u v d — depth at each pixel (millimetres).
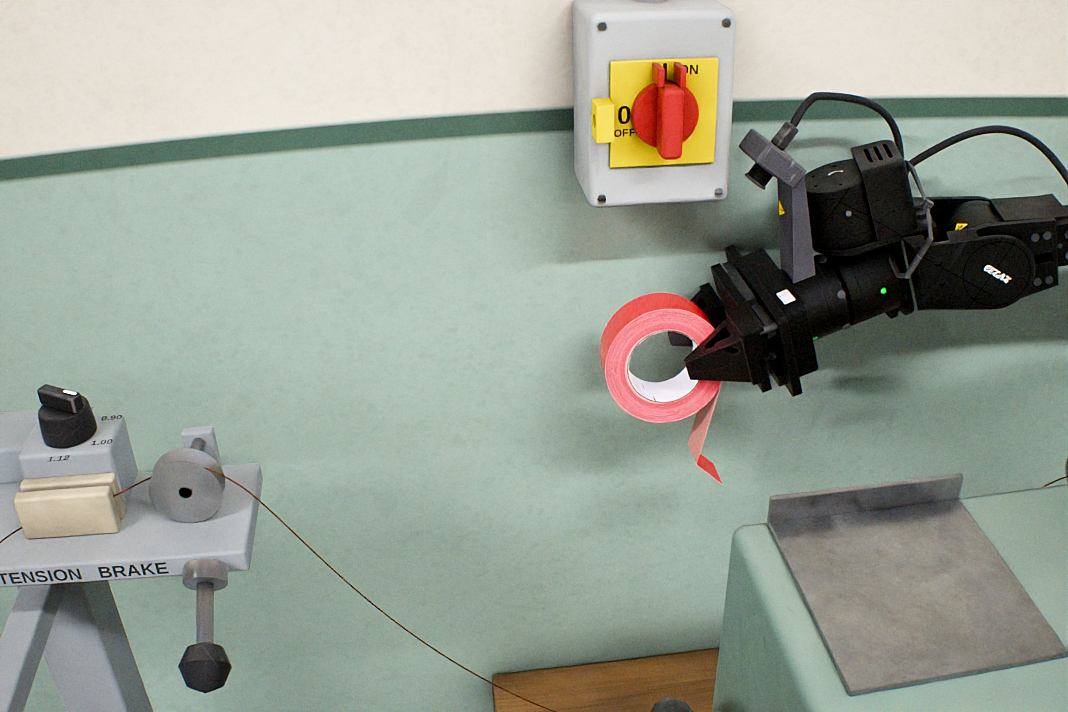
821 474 915
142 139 692
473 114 715
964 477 940
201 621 559
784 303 697
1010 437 924
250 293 761
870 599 519
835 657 485
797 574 538
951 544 553
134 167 701
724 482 905
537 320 802
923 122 757
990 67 740
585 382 836
